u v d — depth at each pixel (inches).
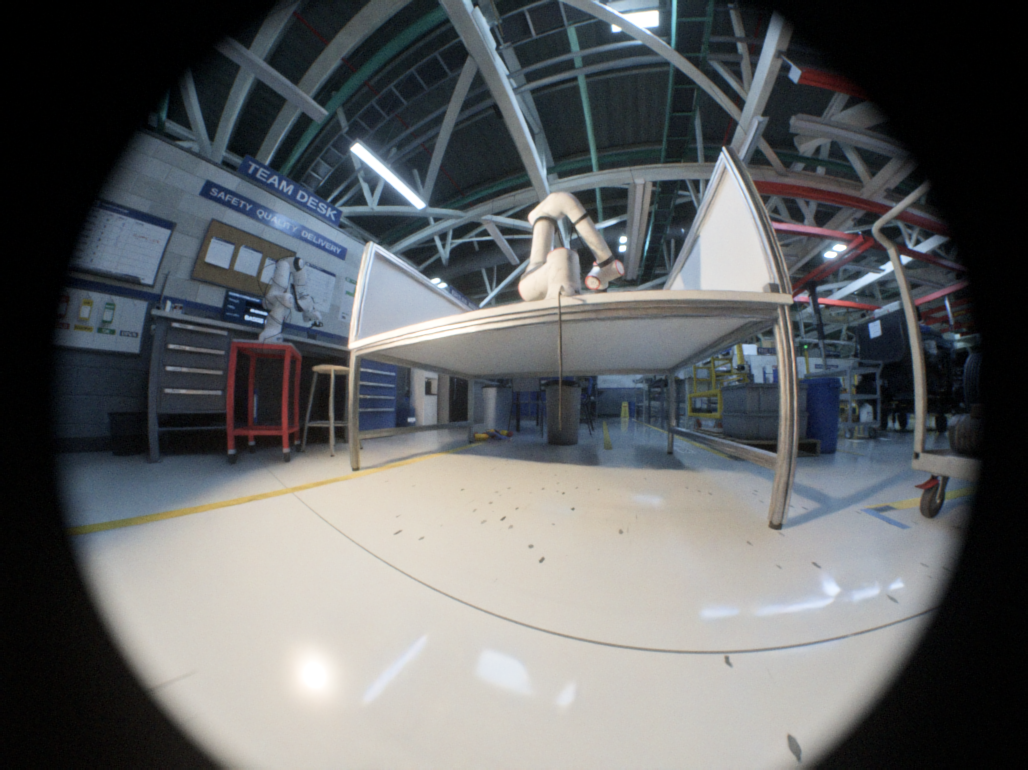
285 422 40.49
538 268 30.44
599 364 61.27
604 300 23.82
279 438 65.56
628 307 23.34
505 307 28.34
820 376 70.48
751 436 49.02
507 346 44.97
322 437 79.78
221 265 38.99
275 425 50.52
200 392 29.50
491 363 63.17
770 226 15.48
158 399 20.49
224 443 46.30
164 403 21.82
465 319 30.57
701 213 29.02
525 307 27.33
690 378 131.31
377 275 46.61
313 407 79.67
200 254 31.70
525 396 241.17
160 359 20.46
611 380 357.56
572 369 71.12
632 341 38.08
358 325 42.40
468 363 63.02
